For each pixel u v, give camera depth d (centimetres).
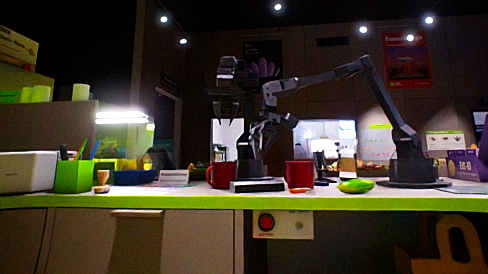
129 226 74.9
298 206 71.0
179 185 103.7
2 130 109.4
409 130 94.2
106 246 74.6
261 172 120.7
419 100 736.0
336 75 97.0
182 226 73.3
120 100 573.2
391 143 722.2
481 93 721.5
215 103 95.3
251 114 129.6
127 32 601.4
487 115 101.3
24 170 83.6
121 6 615.5
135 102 568.6
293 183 86.0
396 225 129.9
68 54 608.0
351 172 115.4
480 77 729.3
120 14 611.9
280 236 72.0
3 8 649.9
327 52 789.1
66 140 105.5
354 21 794.1
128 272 72.6
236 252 70.6
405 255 87.5
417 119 727.6
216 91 97.5
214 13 740.2
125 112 566.9
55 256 75.6
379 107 744.3
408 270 85.4
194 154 777.3
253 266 87.1
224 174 91.2
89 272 73.8
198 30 837.0
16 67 143.6
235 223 72.0
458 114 718.2
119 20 609.3
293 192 77.0
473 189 80.0
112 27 608.0
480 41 746.6
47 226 77.5
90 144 104.1
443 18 769.7
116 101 573.8
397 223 130.1
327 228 133.1
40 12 637.6
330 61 783.1
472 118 711.5
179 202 74.6
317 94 769.6
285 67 794.9
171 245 72.7
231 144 1248.7
